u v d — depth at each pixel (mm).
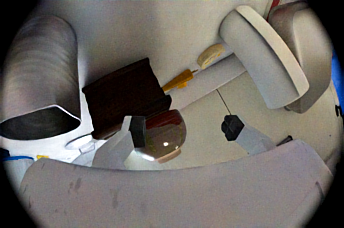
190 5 114
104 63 147
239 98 345
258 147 65
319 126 209
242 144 83
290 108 244
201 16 141
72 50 66
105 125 153
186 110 407
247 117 336
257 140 71
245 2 120
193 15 134
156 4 97
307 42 107
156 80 183
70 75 59
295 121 264
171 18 128
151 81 182
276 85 132
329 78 128
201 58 264
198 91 378
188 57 254
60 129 81
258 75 159
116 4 76
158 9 105
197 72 371
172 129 183
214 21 160
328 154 166
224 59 345
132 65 182
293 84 109
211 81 363
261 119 318
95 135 148
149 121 177
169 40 172
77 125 82
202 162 387
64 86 50
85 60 120
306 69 141
